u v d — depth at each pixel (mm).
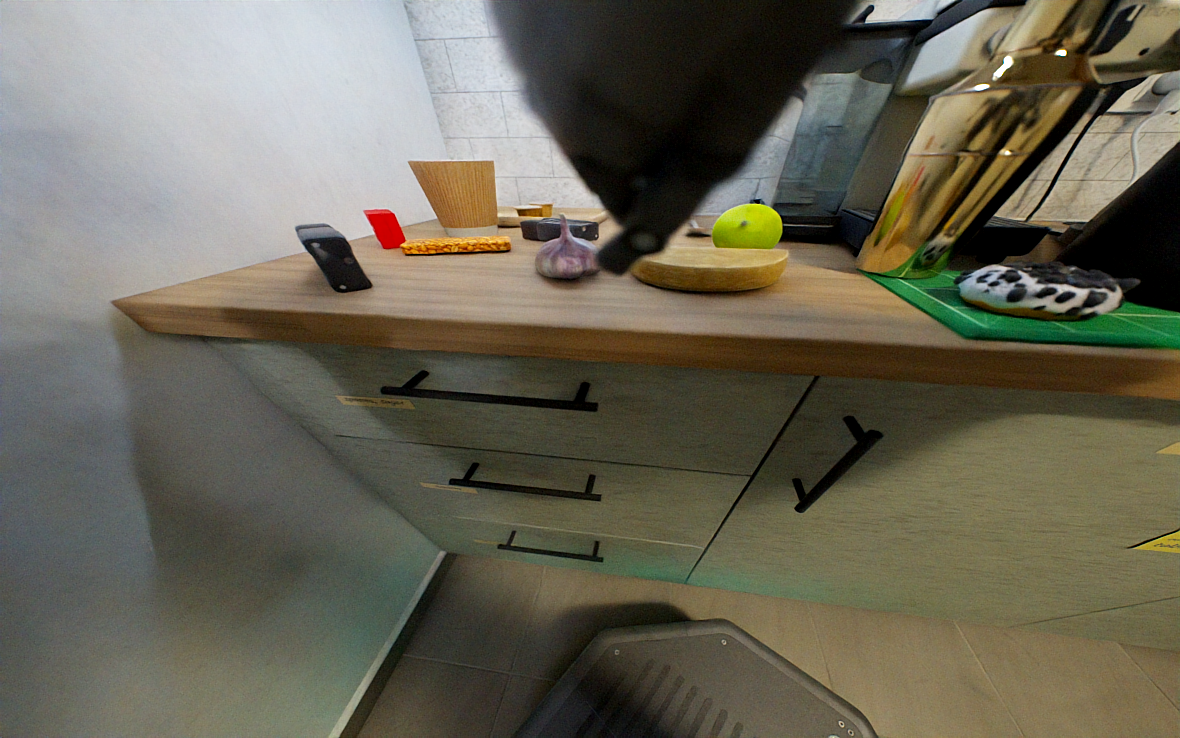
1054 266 246
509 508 544
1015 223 349
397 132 541
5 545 246
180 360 326
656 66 64
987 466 315
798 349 224
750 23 58
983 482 333
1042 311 228
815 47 61
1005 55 223
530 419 354
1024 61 216
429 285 309
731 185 641
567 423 351
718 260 285
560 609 777
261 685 439
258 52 355
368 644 620
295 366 339
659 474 403
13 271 236
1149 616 531
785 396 282
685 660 526
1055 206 601
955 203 262
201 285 310
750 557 566
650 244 119
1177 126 510
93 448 280
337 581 536
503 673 681
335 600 536
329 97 431
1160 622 543
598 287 304
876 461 331
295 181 405
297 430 444
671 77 65
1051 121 219
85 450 277
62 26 243
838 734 458
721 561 599
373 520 594
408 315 250
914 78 321
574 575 840
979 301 248
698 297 282
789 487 387
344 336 271
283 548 445
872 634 736
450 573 845
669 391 296
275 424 417
